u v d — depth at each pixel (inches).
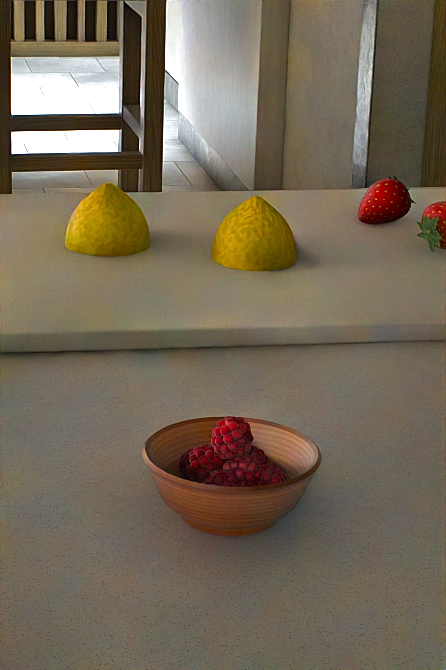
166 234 43.48
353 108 148.69
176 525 28.39
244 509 27.35
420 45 142.51
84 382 34.59
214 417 29.86
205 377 35.12
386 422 33.11
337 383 35.06
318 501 29.51
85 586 26.21
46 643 24.51
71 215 42.13
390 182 45.08
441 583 26.74
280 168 174.86
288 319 37.33
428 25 142.04
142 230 41.89
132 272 40.24
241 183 180.98
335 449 31.74
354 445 31.95
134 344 36.48
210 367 35.70
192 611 25.58
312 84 162.00
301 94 166.23
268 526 28.36
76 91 243.86
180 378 35.01
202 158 201.54
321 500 29.55
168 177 197.10
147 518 28.61
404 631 25.23
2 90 166.55
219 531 28.05
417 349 37.25
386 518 28.95
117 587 26.22
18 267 40.29
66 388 34.23
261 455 28.70
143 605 25.70
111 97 240.62
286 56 170.81
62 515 28.60
